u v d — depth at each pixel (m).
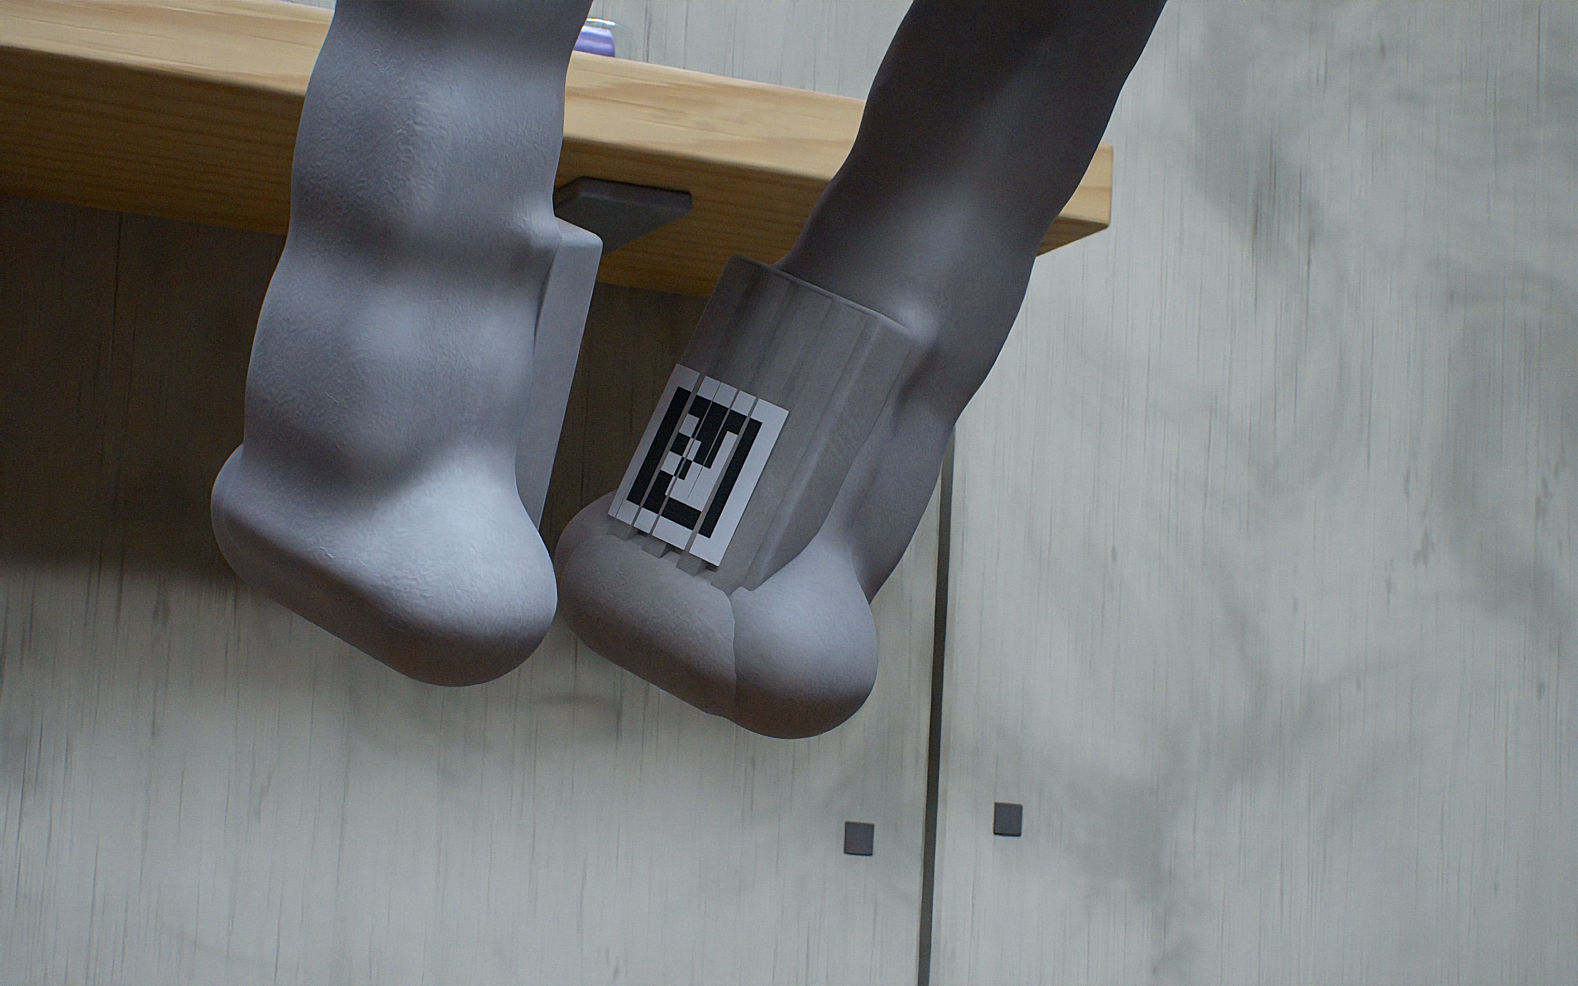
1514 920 0.977
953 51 0.404
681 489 0.402
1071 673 0.938
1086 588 0.942
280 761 0.860
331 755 0.865
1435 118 0.997
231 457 0.378
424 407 0.359
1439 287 0.992
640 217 0.823
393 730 0.871
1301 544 0.967
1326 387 0.975
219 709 0.856
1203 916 0.943
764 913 0.900
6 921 0.833
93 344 0.856
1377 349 0.982
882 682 0.918
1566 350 1.004
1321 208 0.981
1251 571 0.960
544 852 0.881
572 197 0.811
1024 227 0.407
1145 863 0.939
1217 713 0.952
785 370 0.398
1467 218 0.997
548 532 0.891
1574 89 1.015
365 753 0.868
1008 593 0.934
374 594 0.360
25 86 0.765
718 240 0.856
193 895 0.849
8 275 0.850
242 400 0.867
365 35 0.356
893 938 0.911
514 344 0.362
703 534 0.398
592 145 0.786
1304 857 0.956
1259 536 0.962
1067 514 0.943
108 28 0.750
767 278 0.404
